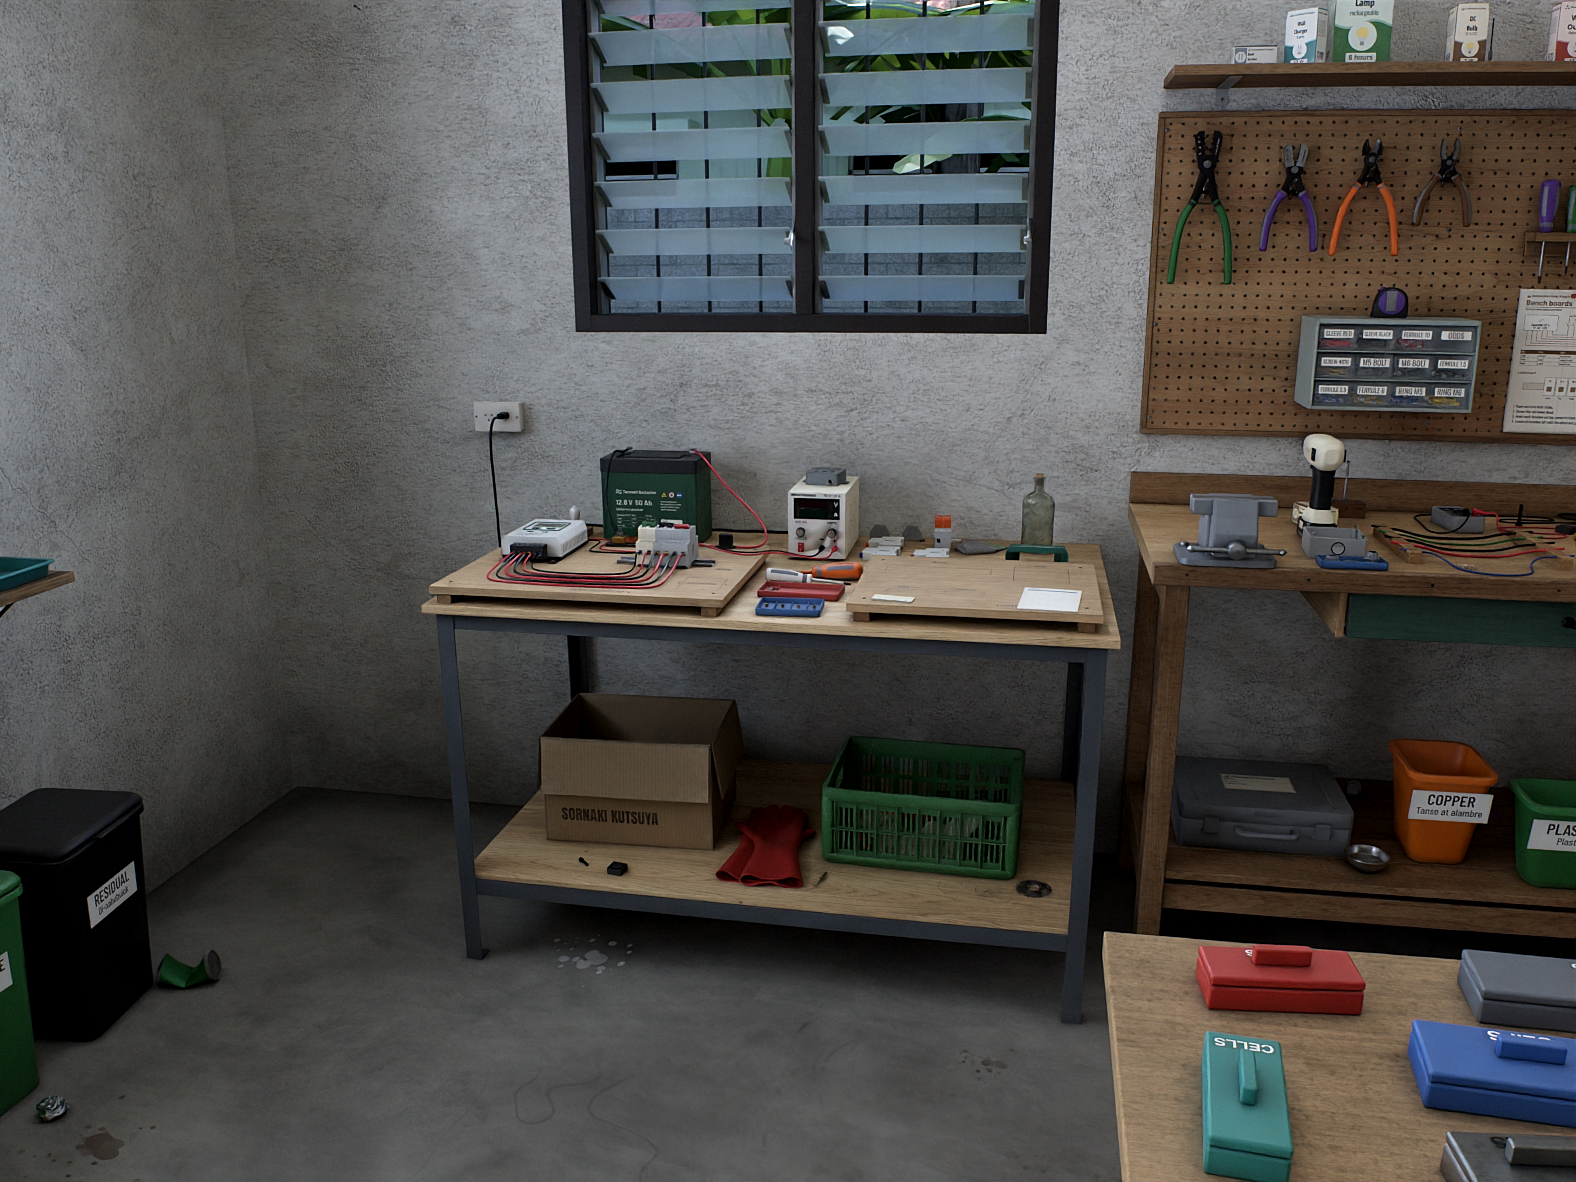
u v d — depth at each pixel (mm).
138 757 2780
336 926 2692
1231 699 2836
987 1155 1982
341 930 2676
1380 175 2466
